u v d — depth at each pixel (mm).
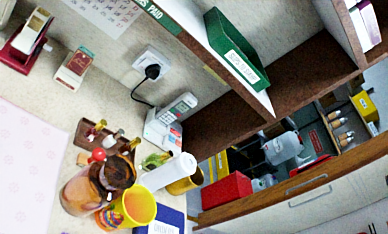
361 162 1245
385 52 456
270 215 1722
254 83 555
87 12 573
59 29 601
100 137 597
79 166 513
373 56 477
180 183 660
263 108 580
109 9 574
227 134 717
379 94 2275
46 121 485
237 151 2938
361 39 454
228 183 2096
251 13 600
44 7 546
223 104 795
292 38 657
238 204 1853
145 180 603
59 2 542
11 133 408
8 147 391
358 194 1595
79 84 595
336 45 571
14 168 383
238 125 702
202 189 2289
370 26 428
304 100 576
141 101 795
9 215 337
